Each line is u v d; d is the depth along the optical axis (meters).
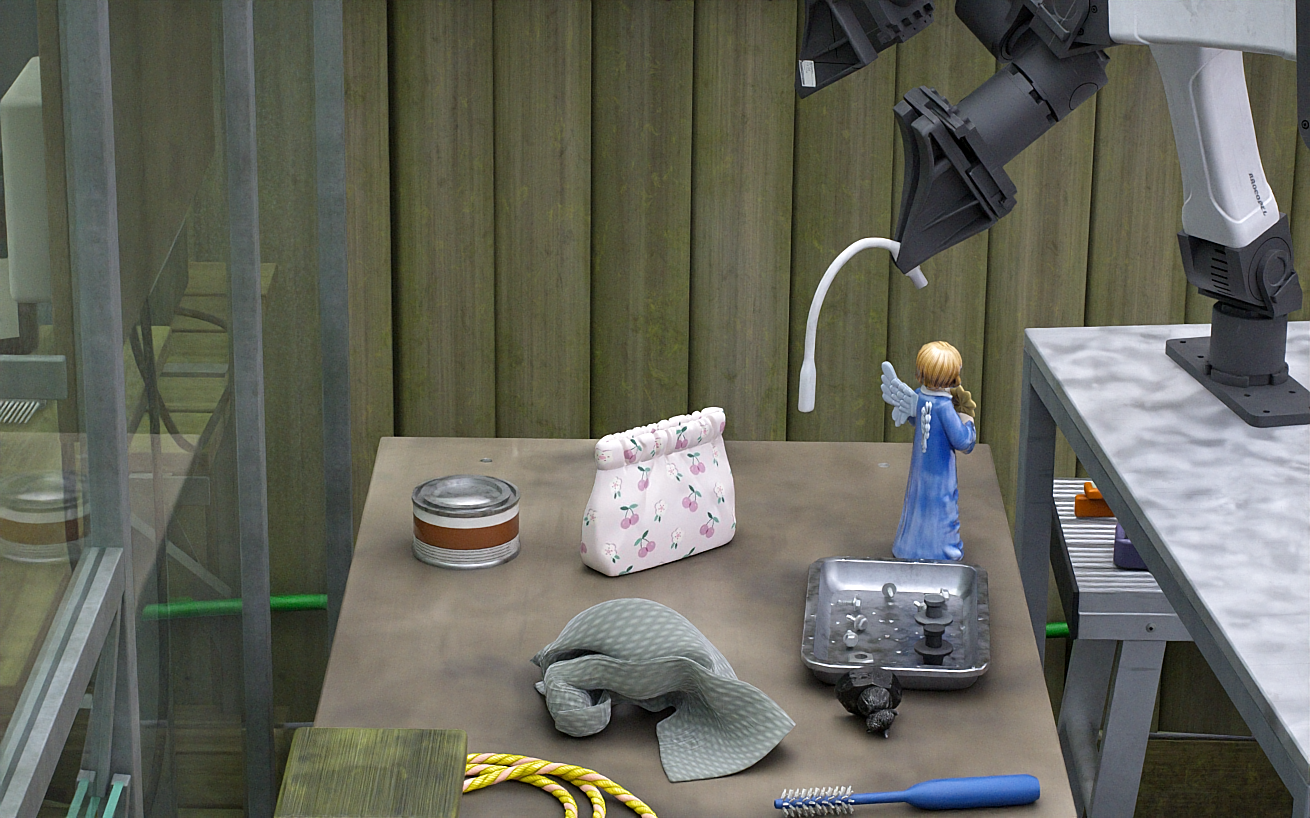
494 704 2.377
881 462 2.824
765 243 3.590
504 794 2.248
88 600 1.863
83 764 3.200
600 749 2.313
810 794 2.221
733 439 3.666
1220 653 2.459
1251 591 2.513
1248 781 3.788
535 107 3.546
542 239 3.593
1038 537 3.110
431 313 3.621
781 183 3.566
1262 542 2.602
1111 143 3.558
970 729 2.348
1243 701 2.403
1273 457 2.772
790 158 3.557
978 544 2.660
